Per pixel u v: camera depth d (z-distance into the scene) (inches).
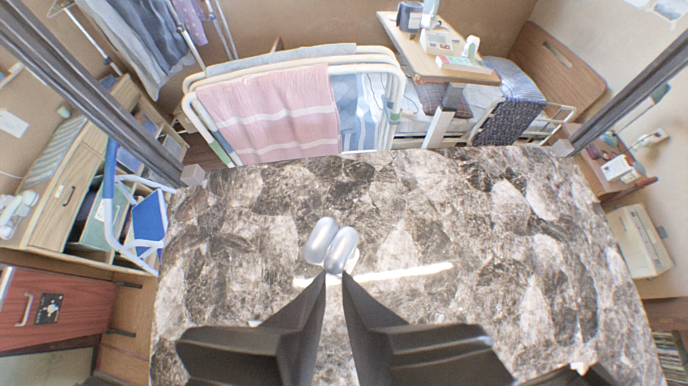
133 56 33.80
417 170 15.86
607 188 21.57
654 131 18.52
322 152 24.21
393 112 19.38
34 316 16.35
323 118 19.23
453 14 44.53
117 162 36.67
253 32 48.73
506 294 11.14
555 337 9.23
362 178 15.79
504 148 16.55
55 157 22.84
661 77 6.18
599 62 26.21
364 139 42.67
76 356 27.41
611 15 20.48
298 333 2.22
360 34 52.16
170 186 54.35
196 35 35.94
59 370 22.73
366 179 15.73
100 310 31.59
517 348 9.44
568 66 34.02
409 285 12.15
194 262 13.41
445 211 14.20
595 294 9.89
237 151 22.67
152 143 12.18
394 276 12.48
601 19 22.64
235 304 12.06
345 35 52.38
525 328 9.92
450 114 31.83
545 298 10.55
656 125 18.32
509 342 9.71
